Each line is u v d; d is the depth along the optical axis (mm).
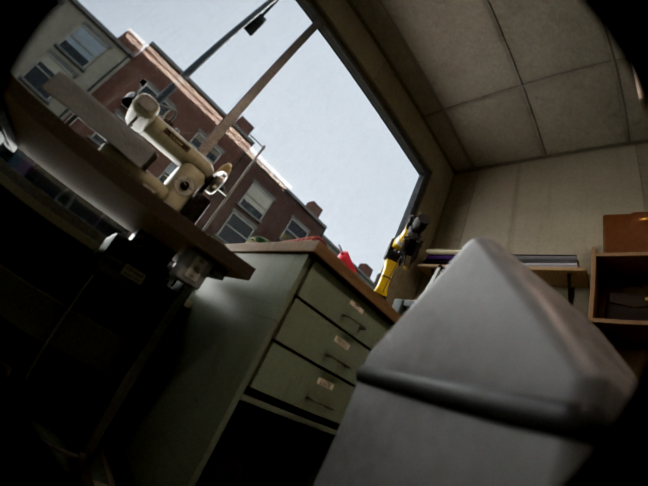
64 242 972
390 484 311
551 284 1722
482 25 1773
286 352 784
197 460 630
